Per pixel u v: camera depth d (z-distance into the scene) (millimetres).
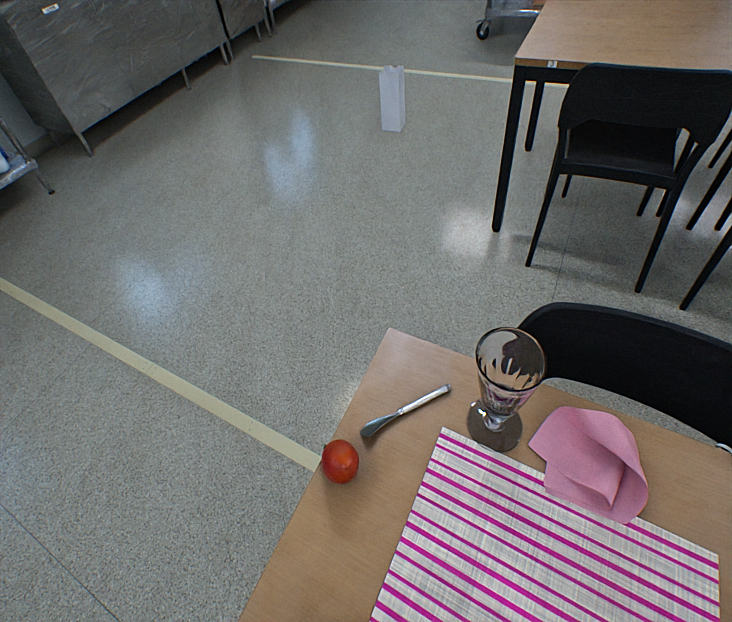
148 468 1468
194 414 1584
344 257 2045
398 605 506
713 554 500
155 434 1550
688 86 1171
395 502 583
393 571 529
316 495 602
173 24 3342
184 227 2371
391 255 2014
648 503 544
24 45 2524
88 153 3130
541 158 2376
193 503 1371
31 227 2568
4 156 2690
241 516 1326
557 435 608
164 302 1997
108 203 2638
